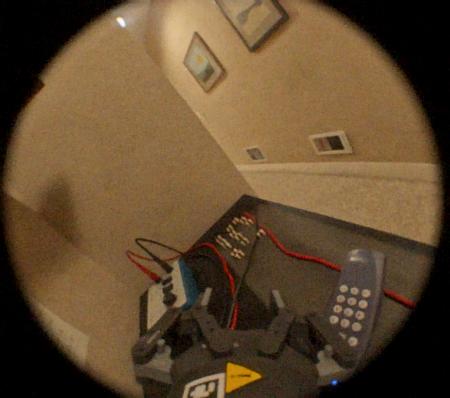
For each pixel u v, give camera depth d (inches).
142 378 3.90
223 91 82.81
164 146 20.13
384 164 48.88
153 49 98.17
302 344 7.46
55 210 17.16
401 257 7.30
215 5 48.58
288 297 9.63
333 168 66.18
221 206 23.59
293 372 2.66
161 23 74.45
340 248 9.75
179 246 22.40
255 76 62.41
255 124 83.82
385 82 34.27
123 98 17.95
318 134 61.00
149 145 19.58
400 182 46.32
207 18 56.14
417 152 38.75
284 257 11.81
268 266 12.10
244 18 46.64
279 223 14.54
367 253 7.53
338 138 55.78
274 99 64.21
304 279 9.82
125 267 20.48
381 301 6.22
